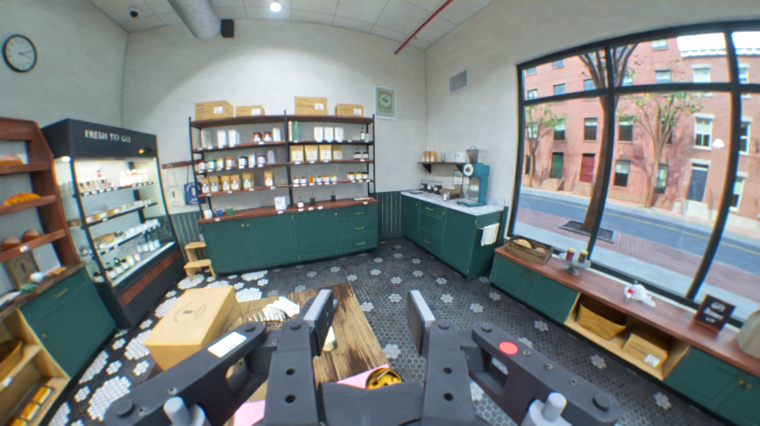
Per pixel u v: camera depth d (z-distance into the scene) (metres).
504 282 1.669
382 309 1.643
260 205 2.274
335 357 0.450
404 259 2.609
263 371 0.054
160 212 1.637
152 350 0.246
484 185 2.021
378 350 0.480
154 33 0.994
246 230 1.949
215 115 1.560
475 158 1.928
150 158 1.382
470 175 1.959
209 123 1.607
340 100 2.416
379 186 3.011
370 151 2.805
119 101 1.006
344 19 1.927
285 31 1.810
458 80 2.266
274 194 2.330
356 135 2.638
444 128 2.733
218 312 0.420
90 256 0.614
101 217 0.764
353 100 2.494
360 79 2.449
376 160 2.883
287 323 0.066
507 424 0.601
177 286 1.578
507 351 0.050
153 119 1.352
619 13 0.506
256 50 1.737
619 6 0.477
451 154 2.692
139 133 1.130
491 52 1.700
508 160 1.861
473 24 1.772
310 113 2.044
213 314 0.403
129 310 0.842
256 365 0.053
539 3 1.013
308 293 0.733
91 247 0.591
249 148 2.046
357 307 0.666
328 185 2.639
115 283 0.778
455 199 2.464
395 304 1.709
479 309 1.557
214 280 1.841
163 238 1.681
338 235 2.498
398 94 2.762
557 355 0.923
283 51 1.892
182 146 1.634
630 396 0.421
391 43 2.474
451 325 0.071
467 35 1.913
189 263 1.759
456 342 0.059
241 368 0.053
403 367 1.058
